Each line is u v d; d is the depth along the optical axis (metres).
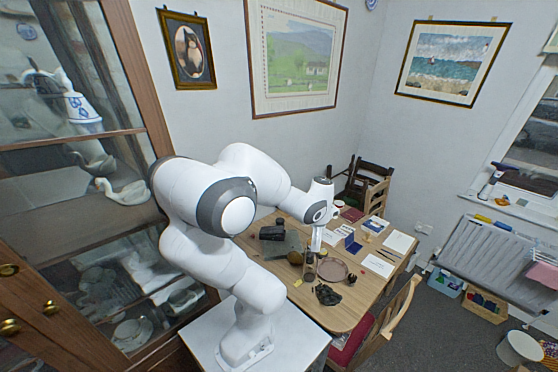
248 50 0.972
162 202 0.388
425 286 2.152
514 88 1.373
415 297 2.038
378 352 1.621
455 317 1.914
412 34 1.549
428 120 1.729
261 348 0.791
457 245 1.913
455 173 1.776
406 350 1.652
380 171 2.124
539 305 1.728
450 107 1.609
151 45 0.741
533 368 1.639
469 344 1.736
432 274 2.174
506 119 1.456
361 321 1.286
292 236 1.352
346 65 1.522
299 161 1.602
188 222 0.379
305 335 0.881
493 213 1.737
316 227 0.892
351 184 2.330
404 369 1.548
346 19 1.317
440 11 1.423
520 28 1.256
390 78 1.762
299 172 1.660
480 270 1.897
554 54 1.302
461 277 2.135
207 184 0.345
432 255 2.134
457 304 2.022
